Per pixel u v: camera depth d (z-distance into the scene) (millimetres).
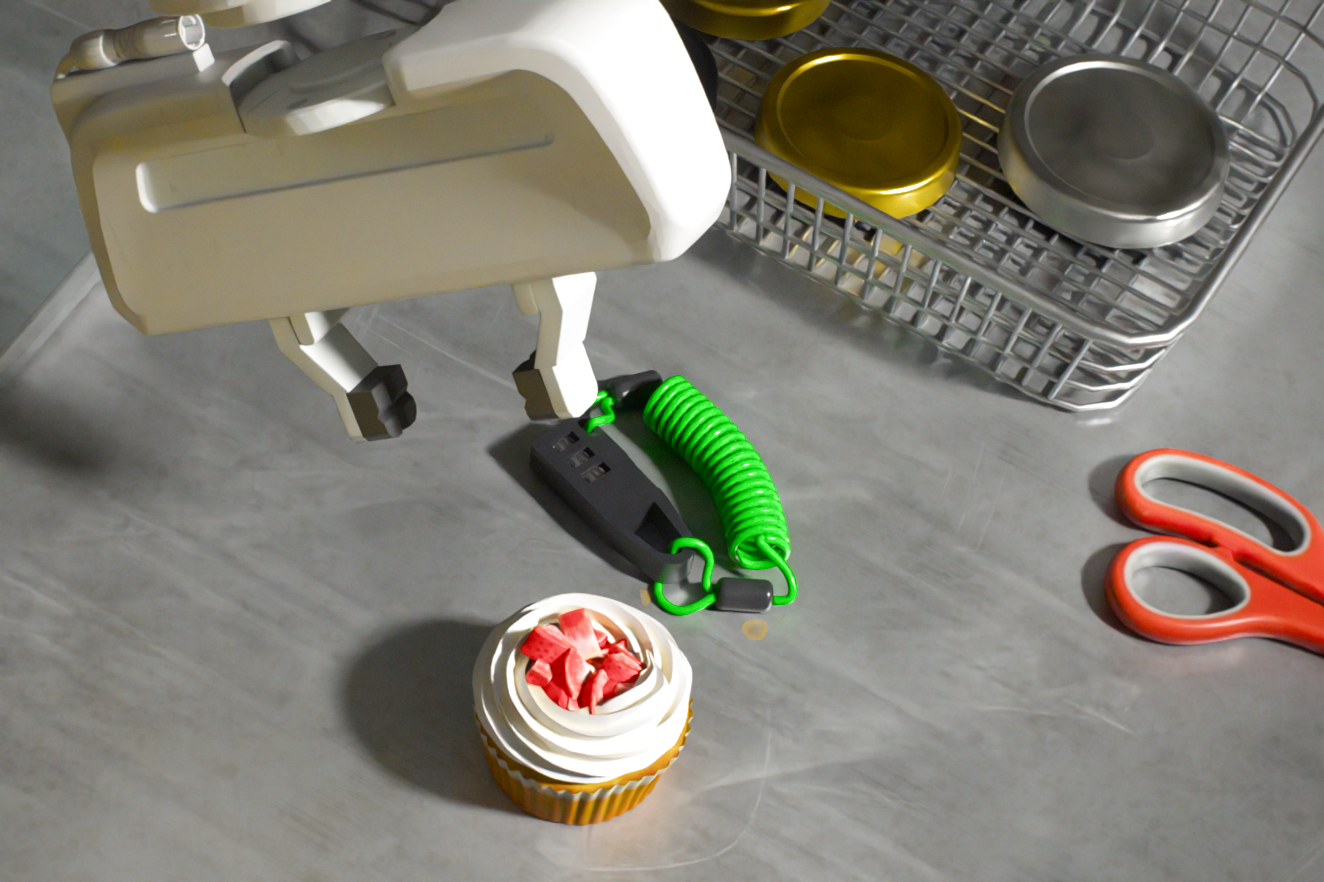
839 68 1233
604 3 933
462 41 928
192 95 987
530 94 932
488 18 940
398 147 964
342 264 989
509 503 1123
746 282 1192
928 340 1179
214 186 1001
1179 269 1208
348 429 1029
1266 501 1142
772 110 1216
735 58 1250
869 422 1158
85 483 1112
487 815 1048
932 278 1145
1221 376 1186
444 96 942
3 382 1121
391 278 983
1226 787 1079
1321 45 1243
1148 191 1209
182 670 1070
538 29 917
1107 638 1111
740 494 1110
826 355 1175
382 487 1122
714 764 1067
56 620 1077
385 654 1081
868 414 1160
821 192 1142
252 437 1130
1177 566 1128
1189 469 1147
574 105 920
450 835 1042
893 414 1161
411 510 1117
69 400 1132
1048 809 1068
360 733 1062
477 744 1064
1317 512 1152
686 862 1044
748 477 1115
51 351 1144
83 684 1063
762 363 1170
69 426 1125
